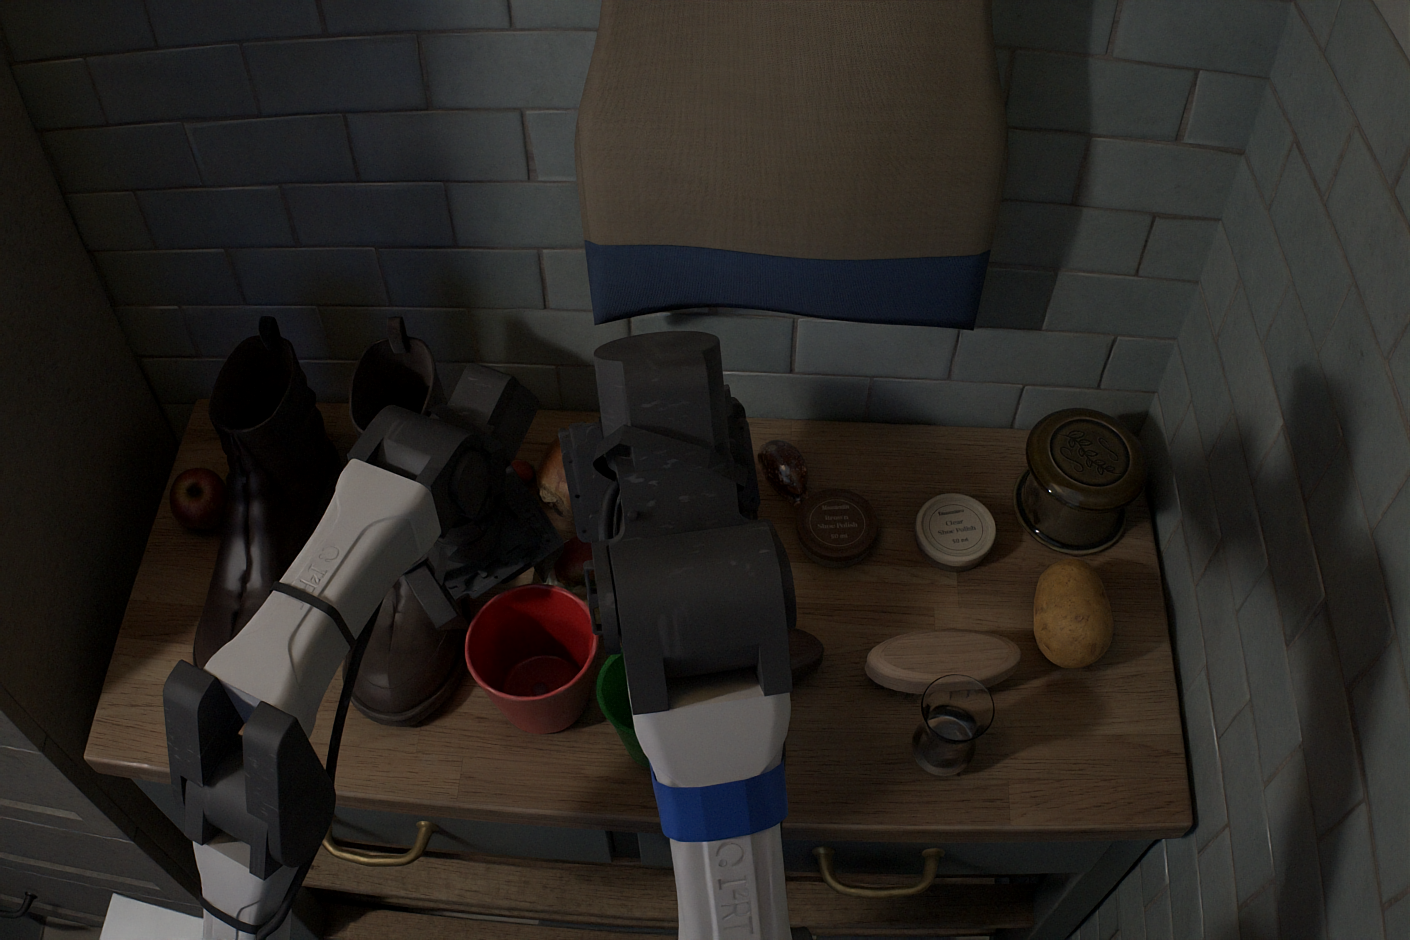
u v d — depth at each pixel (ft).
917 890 3.477
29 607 3.375
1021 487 3.910
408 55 3.076
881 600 3.701
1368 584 2.370
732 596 1.646
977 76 2.796
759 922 1.744
